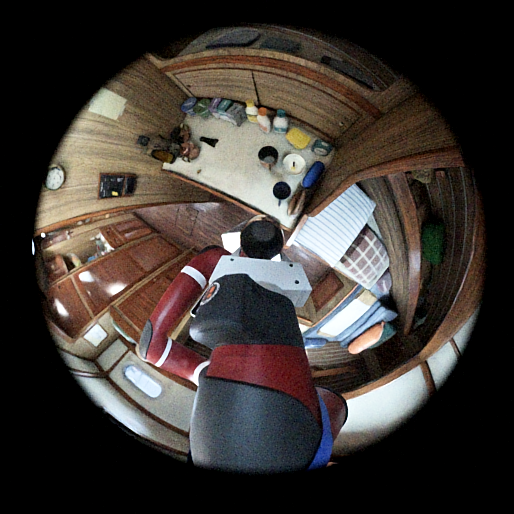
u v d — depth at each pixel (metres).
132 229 1.279
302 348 0.071
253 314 0.073
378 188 0.477
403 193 0.225
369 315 0.932
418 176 0.110
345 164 0.296
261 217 0.227
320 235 0.598
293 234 0.560
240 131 0.455
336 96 0.153
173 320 0.264
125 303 0.558
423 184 0.191
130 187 0.393
